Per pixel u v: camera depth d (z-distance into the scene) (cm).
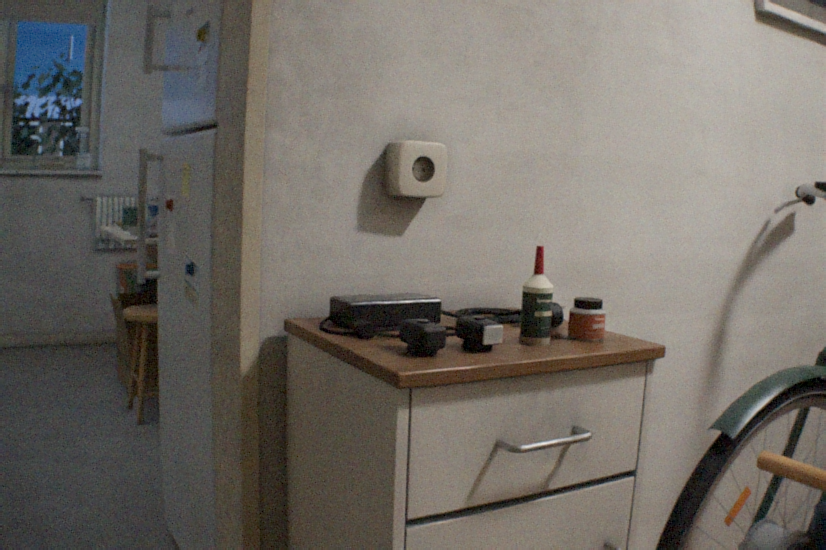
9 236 412.9
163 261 192.5
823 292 188.0
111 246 441.7
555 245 138.7
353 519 95.1
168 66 188.4
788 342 181.8
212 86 151.7
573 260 141.4
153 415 318.6
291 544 114.7
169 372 190.0
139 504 228.0
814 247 183.3
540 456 96.4
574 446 99.2
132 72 438.6
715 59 156.1
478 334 94.7
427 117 122.3
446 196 125.8
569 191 139.0
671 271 155.6
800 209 178.2
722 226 162.7
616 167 144.3
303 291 115.0
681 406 162.6
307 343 106.0
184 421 177.9
